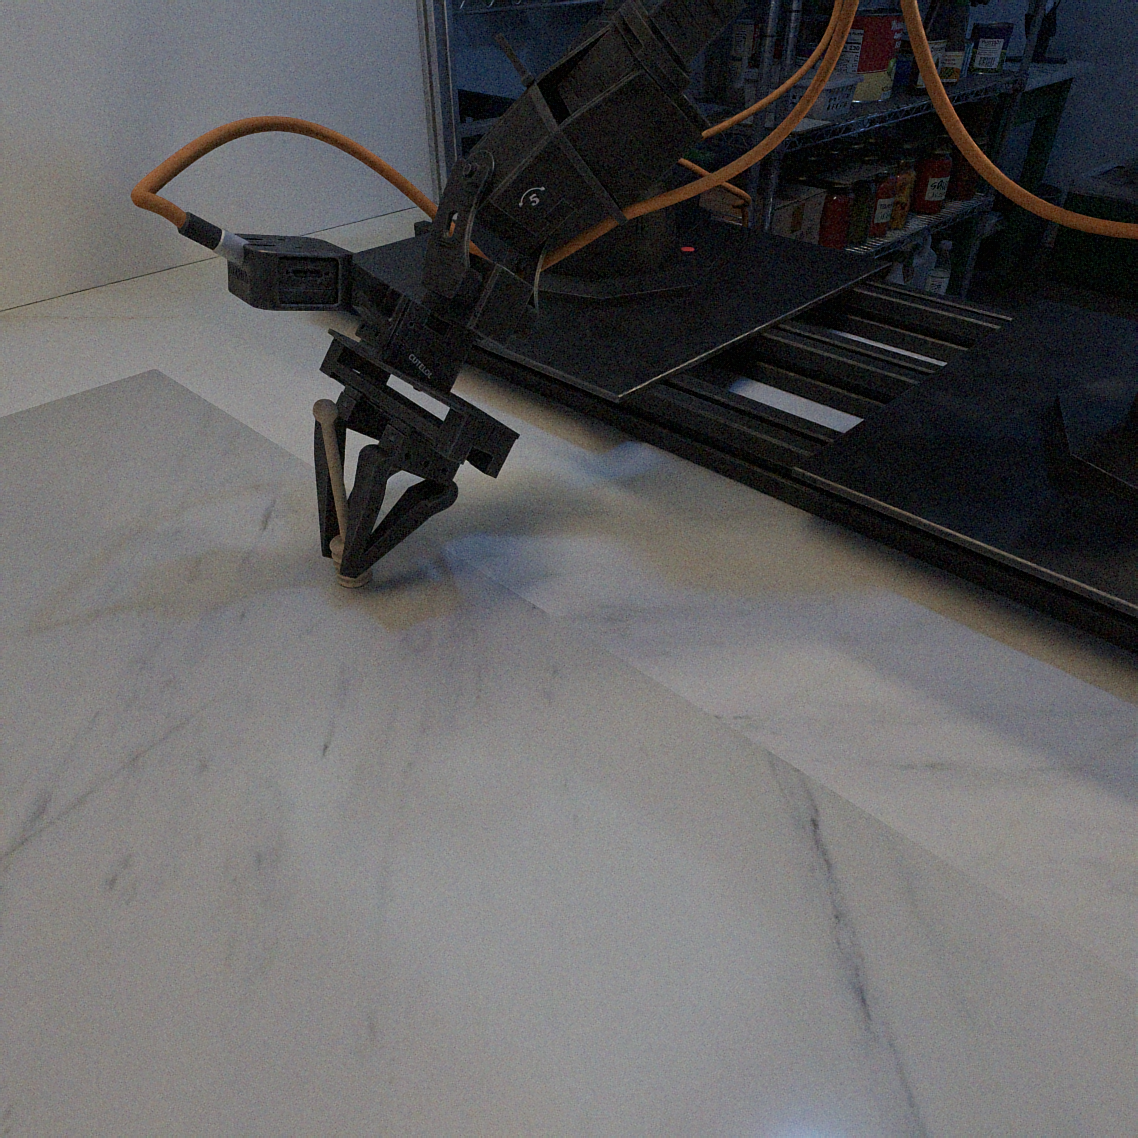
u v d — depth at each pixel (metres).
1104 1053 0.295
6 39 0.756
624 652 0.455
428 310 0.441
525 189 0.430
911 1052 0.295
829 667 0.445
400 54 1.022
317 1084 0.288
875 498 0.486
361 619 0.475
